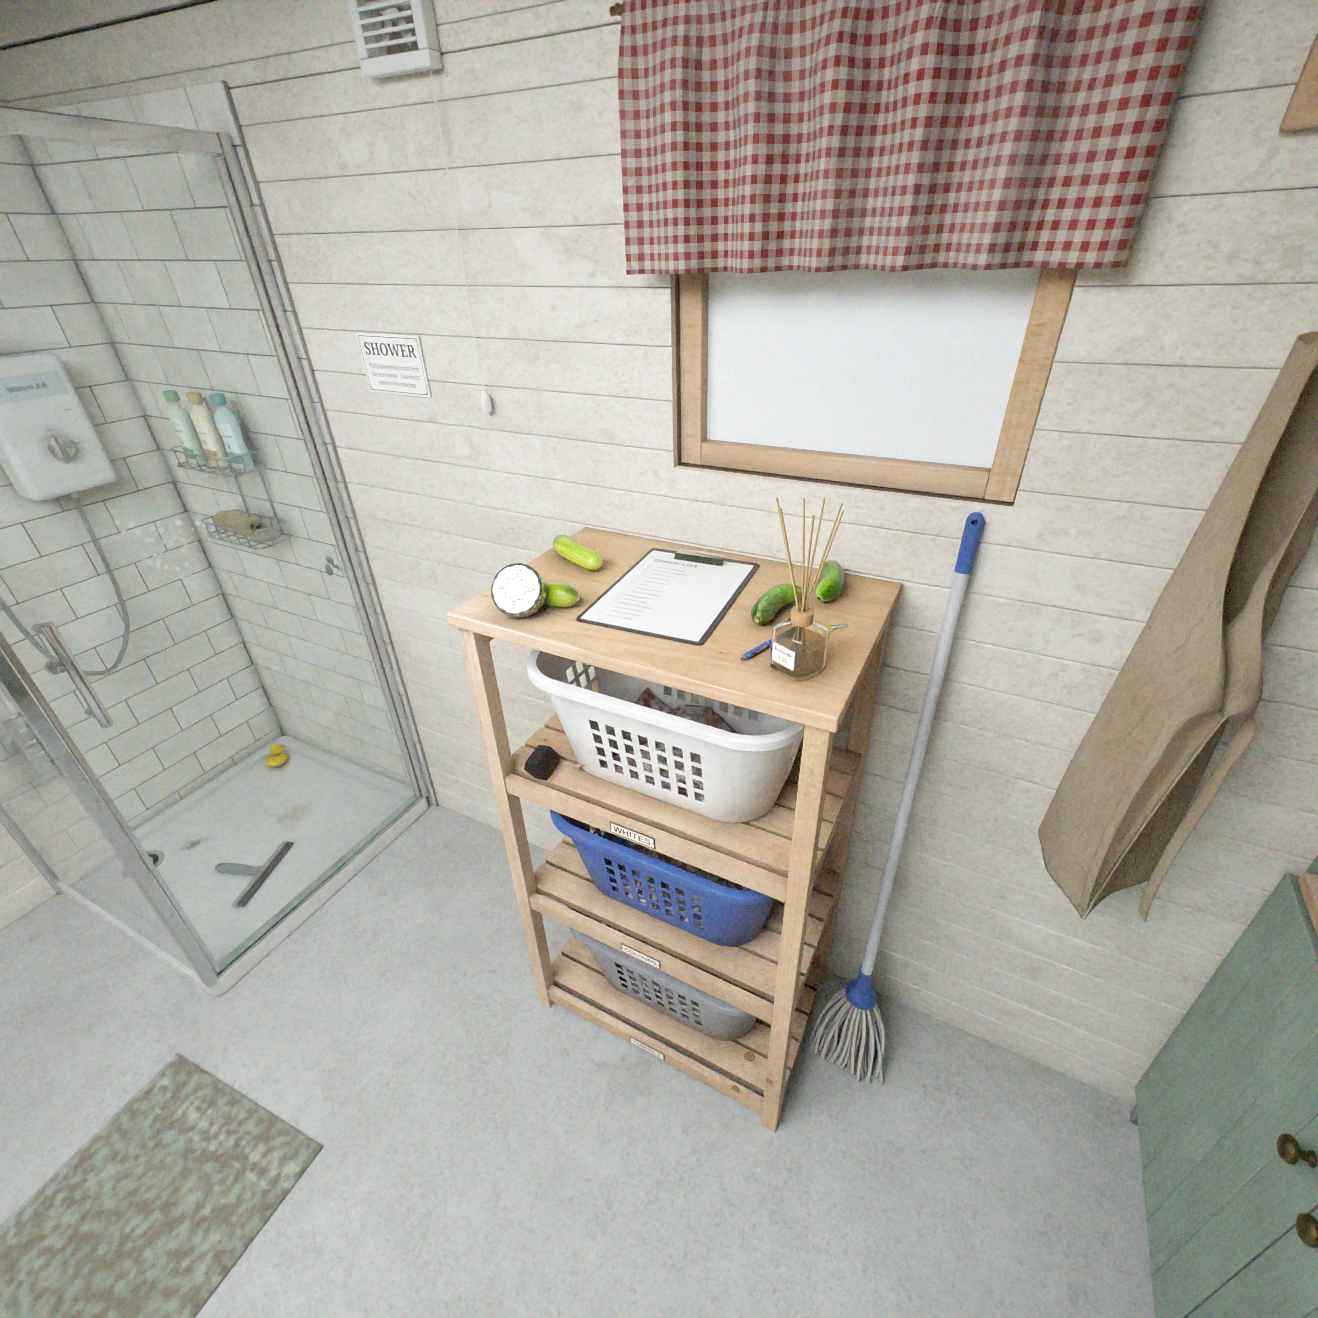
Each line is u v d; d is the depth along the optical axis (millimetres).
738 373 1203
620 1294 1296
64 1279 1343
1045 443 987
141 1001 1823
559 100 1070
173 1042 1727
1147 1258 1327
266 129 1354
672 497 1332
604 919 1479
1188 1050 1282
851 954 1751
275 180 1406
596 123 1061
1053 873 1200
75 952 1957
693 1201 1412
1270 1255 926
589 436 1348
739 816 1193
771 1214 1391
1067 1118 1527
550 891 1540
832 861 1556
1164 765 977
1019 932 1455
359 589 1912
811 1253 1339
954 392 1059
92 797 1430
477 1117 1556
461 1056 1671
